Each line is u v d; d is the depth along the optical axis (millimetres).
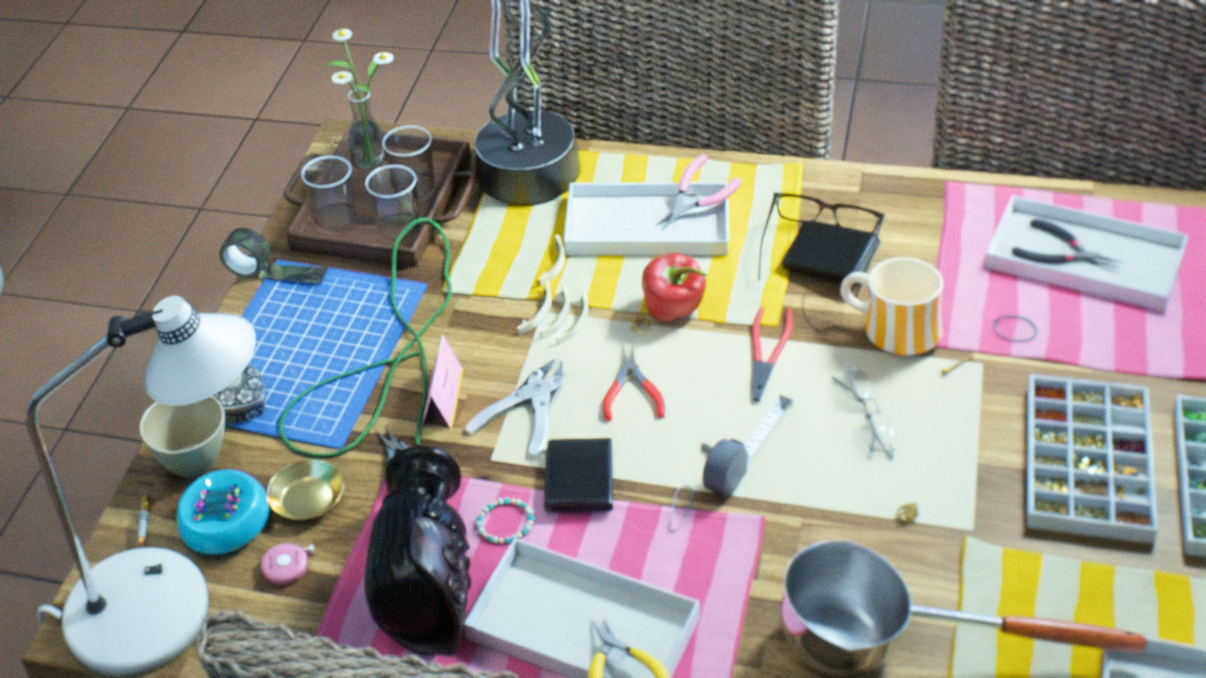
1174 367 1958
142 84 4093
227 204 3669
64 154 3895
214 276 3478
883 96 3694
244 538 1895
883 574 1711
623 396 2032
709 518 1865
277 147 3816
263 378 2130
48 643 1840
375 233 2325
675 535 1853
